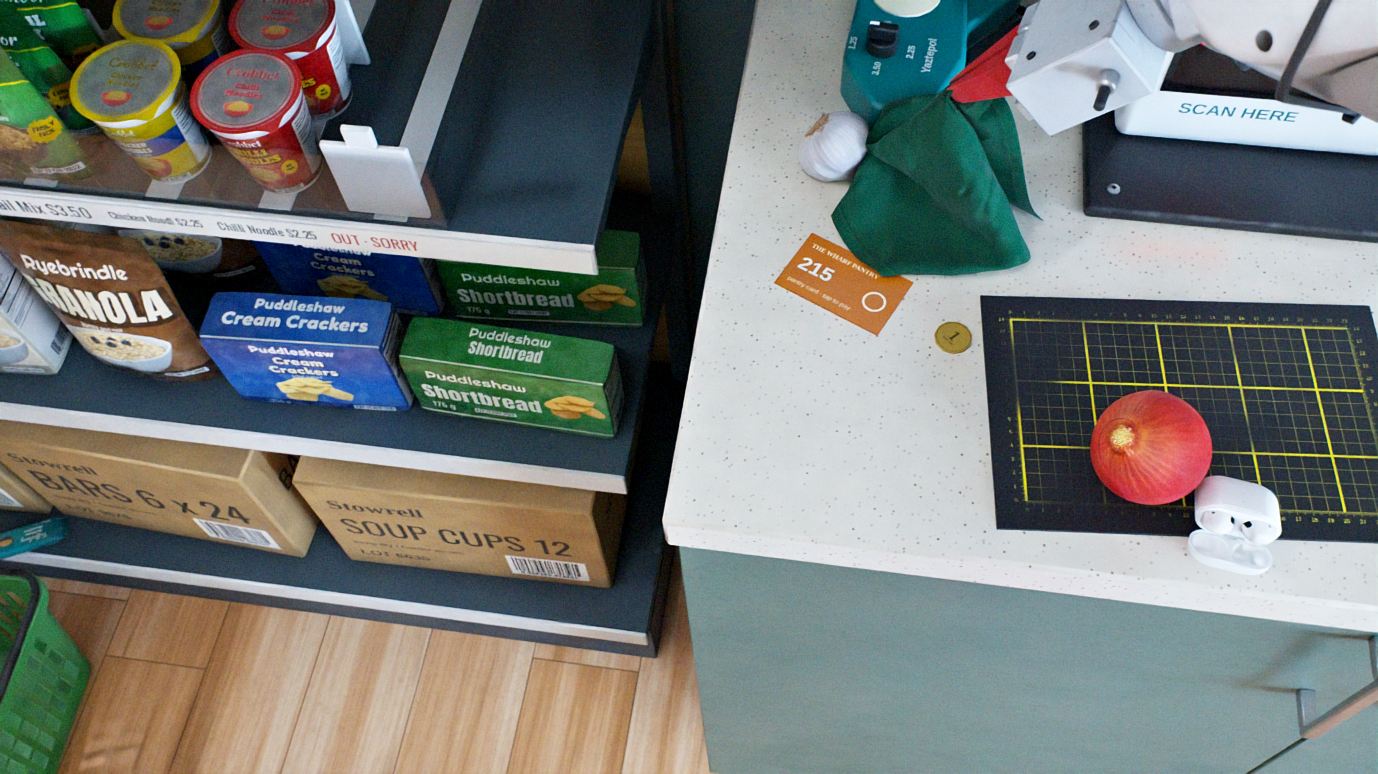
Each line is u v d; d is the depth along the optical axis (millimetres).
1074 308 842
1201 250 867
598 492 1406
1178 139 905
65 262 1152
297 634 1706
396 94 1054
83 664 1661
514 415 1249
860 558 776
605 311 1302
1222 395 803
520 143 1020
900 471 786
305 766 1612
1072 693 1023
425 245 986
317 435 1273
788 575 885
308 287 1336
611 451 1252
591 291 1269
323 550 1618
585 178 998
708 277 871
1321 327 828
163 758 1624
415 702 1651
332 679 1671
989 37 940
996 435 794
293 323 1195
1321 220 863
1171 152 899
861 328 843
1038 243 875
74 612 1734
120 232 1303
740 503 778
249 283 1377
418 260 1254
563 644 1674
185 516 1560
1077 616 871
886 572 852
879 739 1242
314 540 1626
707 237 1536
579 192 991
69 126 1013
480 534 1468
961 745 1216
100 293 1174
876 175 884
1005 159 828
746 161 924
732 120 1342
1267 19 446
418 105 1045
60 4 951
